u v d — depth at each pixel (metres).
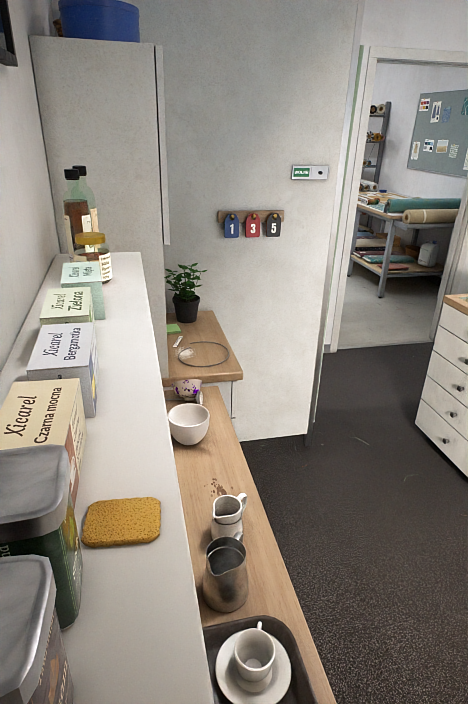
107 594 0.349
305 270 2.219
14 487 0.292
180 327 1.955
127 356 0.699
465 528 2.190
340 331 4.249
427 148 5.563
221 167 1.928
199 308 2.183
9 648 0.204
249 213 2.023
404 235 6.172
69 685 0.273
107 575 0.363
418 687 1.566
